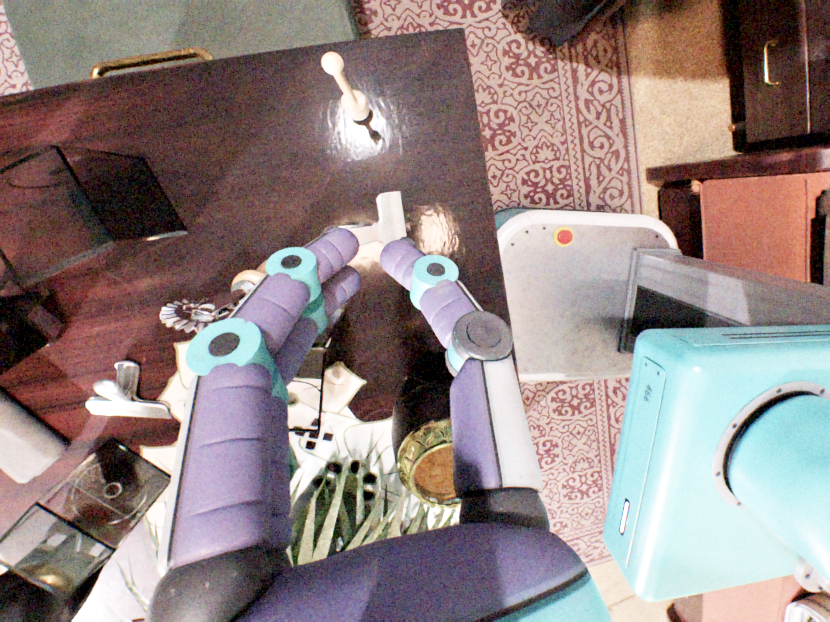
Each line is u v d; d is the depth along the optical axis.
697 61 0.935
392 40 0.280
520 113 0.890
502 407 0.073
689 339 0.297
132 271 0.282
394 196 0.297
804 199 0.562
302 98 0.278
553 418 1.047
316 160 0.287
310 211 0.293
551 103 0.896
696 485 0.279
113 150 0.266
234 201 0.284
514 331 0.715
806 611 0.670
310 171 0.288
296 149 0.284
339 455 0.331
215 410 0.057
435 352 0.328
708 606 0.981
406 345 0.323
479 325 0.091
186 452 0.053
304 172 0.288
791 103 0.758
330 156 0.288
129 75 0.259
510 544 0.050
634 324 0.718
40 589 0.249
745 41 0.829
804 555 0.218
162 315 0.163
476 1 0.833
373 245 0.304
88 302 0.281
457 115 0.296
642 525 0.302
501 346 0.087
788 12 0.720
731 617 0.885
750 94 0.848
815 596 0.687
